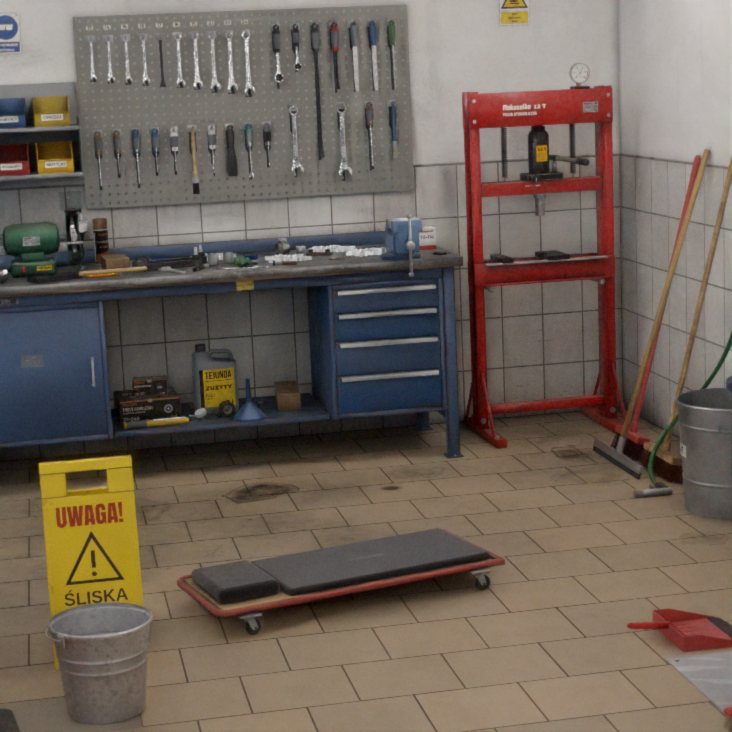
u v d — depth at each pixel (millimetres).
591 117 7295
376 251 7139
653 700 4346
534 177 7255
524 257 7480
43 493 4786
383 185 7533
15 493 6836
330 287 6895
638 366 7727
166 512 6434
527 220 7717
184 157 7334
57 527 4785
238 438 7620
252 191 7419
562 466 6879
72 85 7201
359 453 7273
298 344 7601
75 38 7155
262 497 6594
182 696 4521
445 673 4604
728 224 6588
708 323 6866
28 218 7265
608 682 4484
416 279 6969
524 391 7858
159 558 5824
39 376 6719
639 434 6920
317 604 5246
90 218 7318
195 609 5251
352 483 6753
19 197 7243
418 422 7677
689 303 7053
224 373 7124
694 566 5463
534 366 7847
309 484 6768
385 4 7418
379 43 7420
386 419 7746
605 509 6197
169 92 7273
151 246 7354
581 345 7875
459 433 7113
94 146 7248
